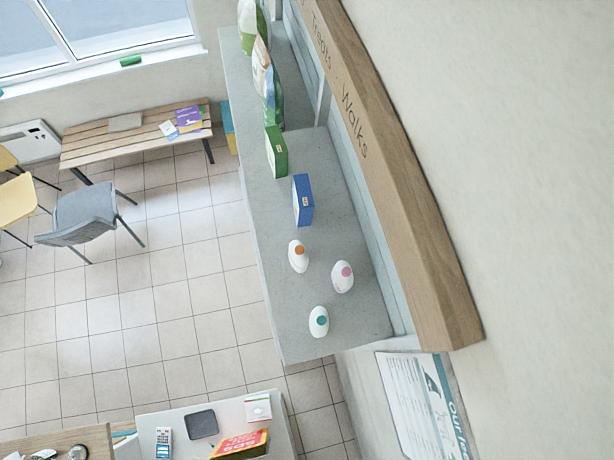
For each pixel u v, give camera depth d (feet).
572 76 0.947
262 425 5.084
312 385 7.626
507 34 1.165
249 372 7.626
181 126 8.277
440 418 2.442
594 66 0.866
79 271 8.126
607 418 1.019
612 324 0.967
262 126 4.272
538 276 1.299
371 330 3.104
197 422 4.991
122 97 7.899
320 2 2.714
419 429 2.949
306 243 3.380
